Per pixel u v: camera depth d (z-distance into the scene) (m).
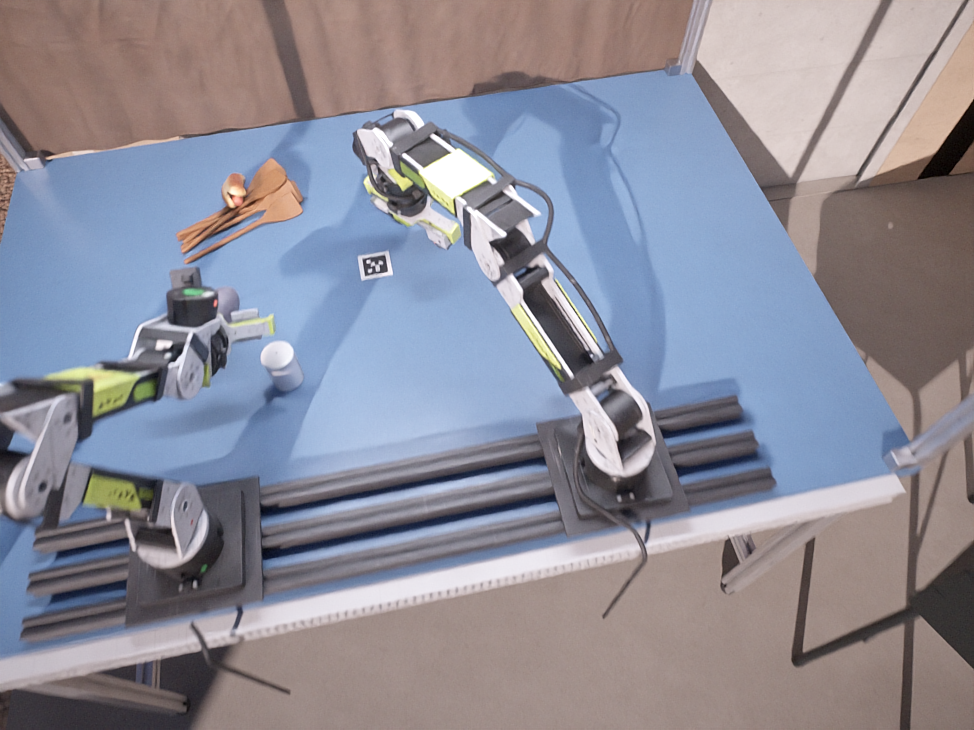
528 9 1.370
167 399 1.115
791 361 1.136
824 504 1.007
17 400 0.590
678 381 1.119
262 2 1.255
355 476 1.012
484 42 1.416
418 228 1.306
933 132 2.385
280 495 0.992
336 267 1.258
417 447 1.063
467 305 1.207
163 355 0.797
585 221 1.310
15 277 1.258
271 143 1.442
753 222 1.302
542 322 0.907
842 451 1.048
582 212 1.322
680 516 0.998
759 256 1.257
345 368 1.142
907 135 2.375
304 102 1.450
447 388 1.118
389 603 0.966
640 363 1.138
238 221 1.306
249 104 1.422
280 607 0.941
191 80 1.355
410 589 0.951
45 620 0.903
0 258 1.283
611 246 1.275
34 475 0.575
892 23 2.018
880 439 1.058
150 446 1.070
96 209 1.347
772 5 1.898
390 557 0.942
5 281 1.253
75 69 1.283
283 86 1.411
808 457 1.044
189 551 0.860
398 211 1.055
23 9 1.174
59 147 1.423
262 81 1.388
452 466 1.013
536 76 1.513
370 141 0.953
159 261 1.273
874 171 2.511
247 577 0.924
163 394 0.757
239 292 1.231
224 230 1.311
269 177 1.328
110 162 1.419
